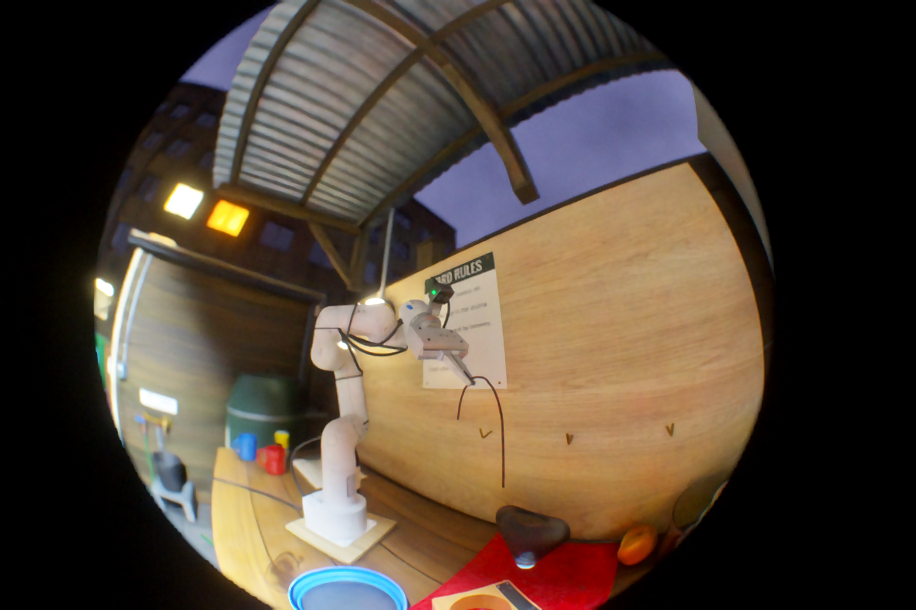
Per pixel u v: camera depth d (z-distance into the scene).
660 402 0.267
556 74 0.559
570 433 0.372
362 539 0.315
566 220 0.497
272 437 0.965
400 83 0.649
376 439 0.790
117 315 0.549
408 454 0.656
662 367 0.283
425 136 0.919
